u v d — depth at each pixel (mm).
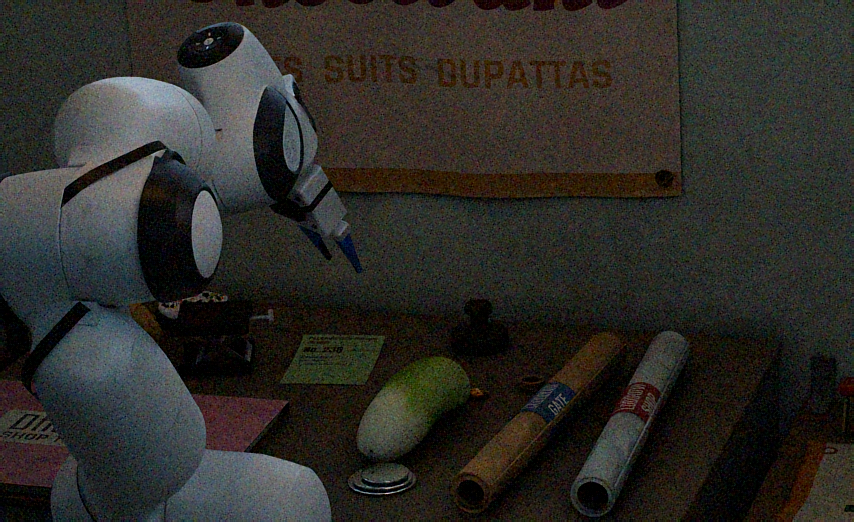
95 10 3143
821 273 2928
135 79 1950
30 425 2738
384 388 2663
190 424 1945
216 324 2904
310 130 2358
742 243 2950
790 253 2933
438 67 2993
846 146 2867
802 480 2729
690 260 2980
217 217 1858
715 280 2977
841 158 2874
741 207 2936
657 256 2992
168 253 1815
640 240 2993
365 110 3050
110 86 1911
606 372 2802
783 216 2922
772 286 2955
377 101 3042
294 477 2042
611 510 2492
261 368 2937
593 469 2480
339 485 2586
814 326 2953
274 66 2291
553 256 3039
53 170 1870
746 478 2805
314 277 3160
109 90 1907
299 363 2947
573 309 3052
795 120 2879
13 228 1838
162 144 1879
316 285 3162
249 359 2938
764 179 2915
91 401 1844
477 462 2511
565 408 2677
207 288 3218
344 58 3037
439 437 2703
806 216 2912
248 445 2657
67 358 1839
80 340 1842
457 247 3078
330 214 2426
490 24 2958
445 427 2731
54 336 1843
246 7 3054
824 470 2756
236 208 2238
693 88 2909
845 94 2848
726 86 2894
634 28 2902
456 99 2996
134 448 1896
